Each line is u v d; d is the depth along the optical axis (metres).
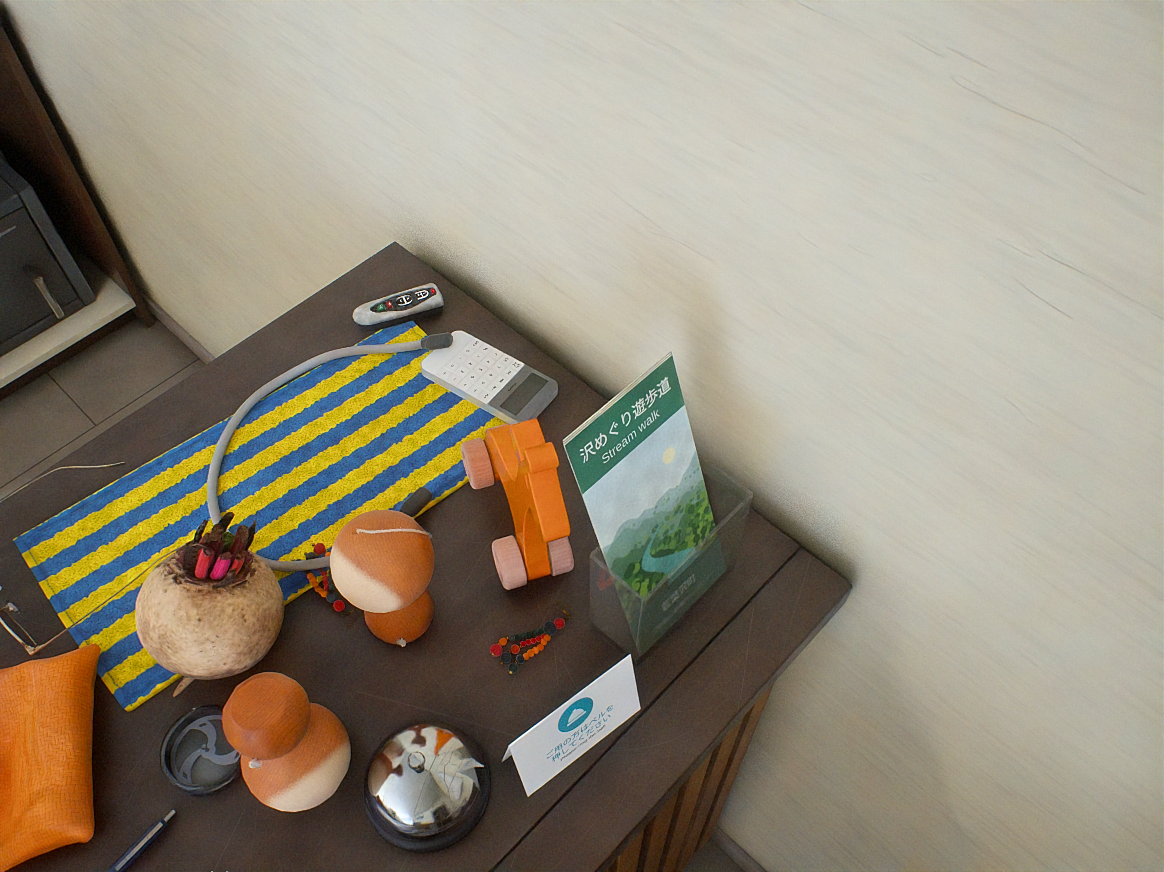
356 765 0.691
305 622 0.754
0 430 1.972
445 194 0.904
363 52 0.855
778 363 0.704
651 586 0.712
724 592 0.767
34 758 0.666
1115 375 0.510
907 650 0.811
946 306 0.562
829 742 1.025
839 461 0.722
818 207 0.586
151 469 0.830
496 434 0.735
